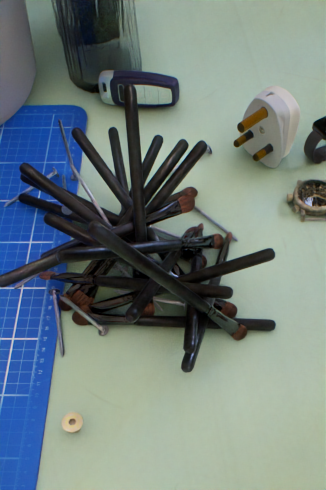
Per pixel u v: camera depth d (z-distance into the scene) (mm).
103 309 408
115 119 526
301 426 375
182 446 370
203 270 378
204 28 590
